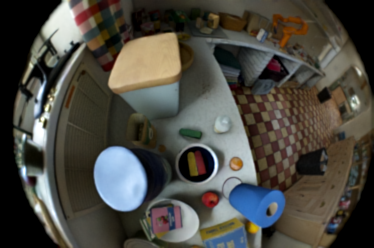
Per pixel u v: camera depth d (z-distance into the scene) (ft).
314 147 4.374
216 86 1.771
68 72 0.481
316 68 3.400
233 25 2.517
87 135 0.847
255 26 2.569
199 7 2.395
